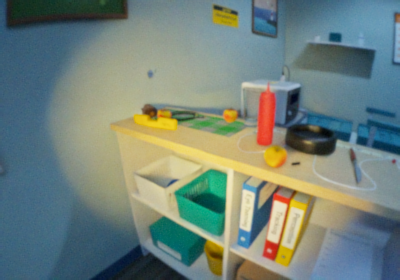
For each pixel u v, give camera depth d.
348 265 0.663
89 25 0.796
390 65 1.892
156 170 1.245
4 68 0.581
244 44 1.804
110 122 1.016
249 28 1.809
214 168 1.197
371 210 0.429
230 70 1.726
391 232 0.703
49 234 0.862
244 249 0.827
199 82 1.464
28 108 0.697
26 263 0.773
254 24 1.840
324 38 2.265
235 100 1.899
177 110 1.177
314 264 0.726
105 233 1.130
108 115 0.998
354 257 0.691
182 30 1.219
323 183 0.508
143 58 1.067
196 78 1.430
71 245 0.967
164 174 1.302
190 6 1.210
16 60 0.609
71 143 0.880
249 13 1.752
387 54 1.870
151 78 1.143
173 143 0.768
